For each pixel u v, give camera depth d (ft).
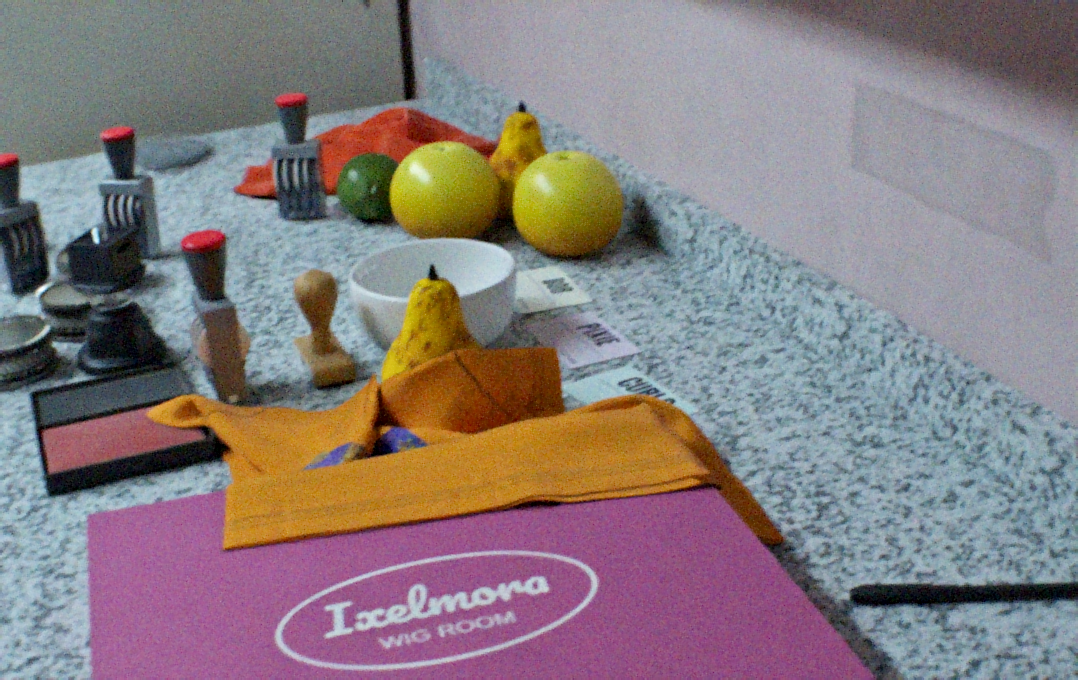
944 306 2.703
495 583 2.079
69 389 3.054
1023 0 2.284
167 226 4.103
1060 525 2.385
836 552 2.355
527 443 2.436
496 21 4.668
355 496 2.317
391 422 2.781
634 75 3.778
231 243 3.931
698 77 3.443
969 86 2.478
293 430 2.784
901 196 2.758
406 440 2.665
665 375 3.020
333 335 3.164
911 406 2.772
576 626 1.970
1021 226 2.430
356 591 2.073
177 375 3.109
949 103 2.545
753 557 2.109
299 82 5.462
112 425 2.816
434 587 2.076
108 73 5.133
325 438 2.715
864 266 2.941
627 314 3.333
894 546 2.361
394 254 3.319
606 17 3.861
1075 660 2.034
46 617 2.266
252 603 2.052
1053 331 2.408
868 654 2.090
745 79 3.232
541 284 3.520
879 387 2.869
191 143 4.729
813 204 3.078
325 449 2.673
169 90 5.258
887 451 2.666
